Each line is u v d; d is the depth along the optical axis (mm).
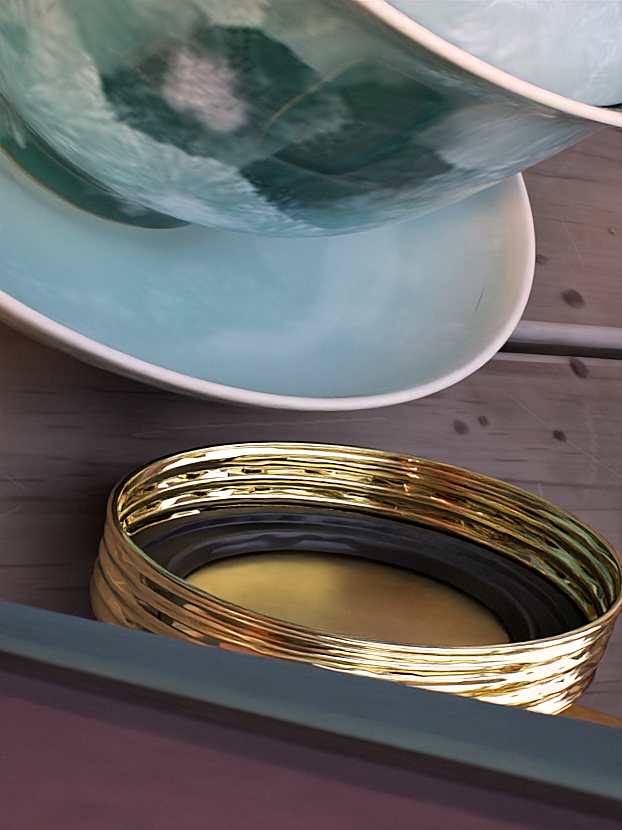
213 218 262
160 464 258
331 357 286
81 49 244
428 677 226
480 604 263
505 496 268
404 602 260
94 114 249
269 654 226
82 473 265
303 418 295
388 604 259
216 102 240
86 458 267
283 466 270
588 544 258
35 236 273
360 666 223
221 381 267
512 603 259
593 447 331
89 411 272
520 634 254
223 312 284
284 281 296
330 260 304
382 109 237
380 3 215
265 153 246
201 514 266
